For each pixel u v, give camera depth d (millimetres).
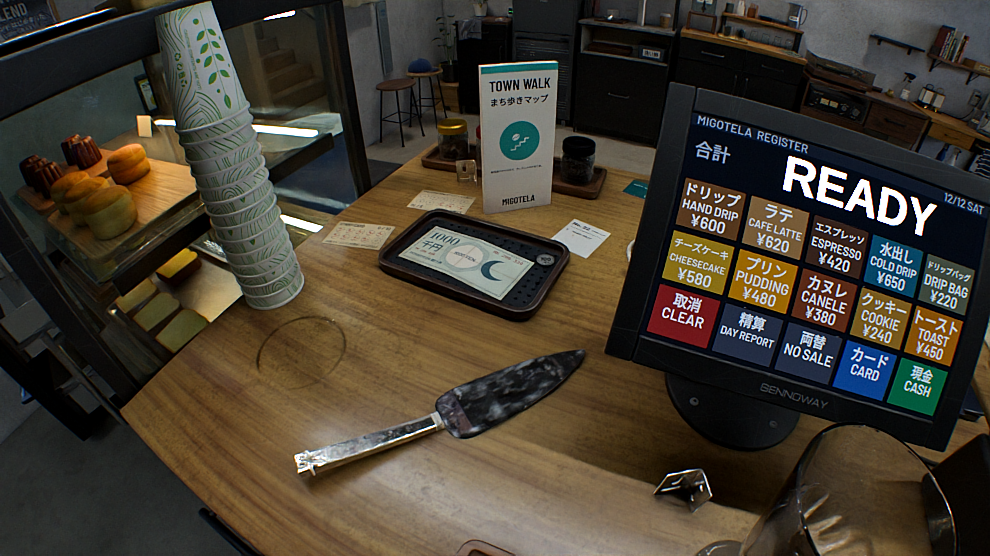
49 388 997
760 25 2346
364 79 2797
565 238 558
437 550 273
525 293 472
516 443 341
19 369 890
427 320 451
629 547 268
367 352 419
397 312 461
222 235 400
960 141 1745
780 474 295
